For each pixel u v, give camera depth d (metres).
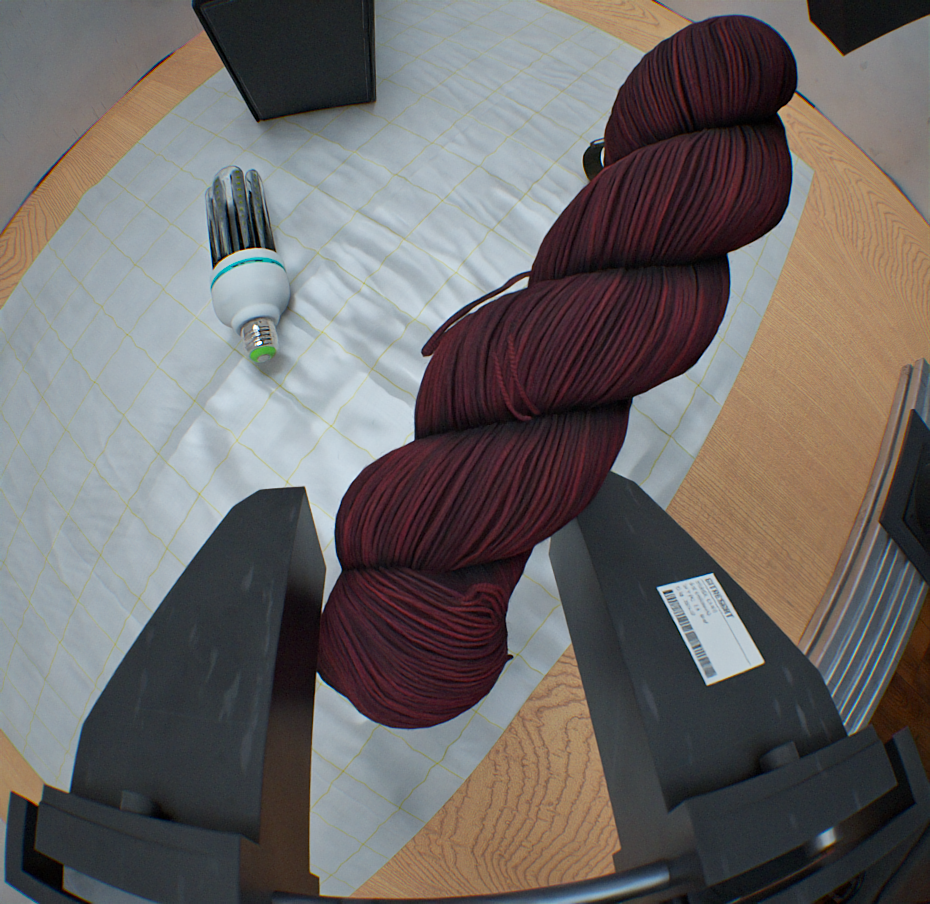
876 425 0.410
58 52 0.275
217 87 0.425
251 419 0.373
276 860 0.052
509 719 0.351
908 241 0.461
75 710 0.322
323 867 0.319
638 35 0.475
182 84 0.426
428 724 0.104
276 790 0.060
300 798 0.070
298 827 0.065
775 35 0.066
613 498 0.102
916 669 1.216
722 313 0.091
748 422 0.398
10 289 0.377
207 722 0.062
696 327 0.085
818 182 0.456
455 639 0.096
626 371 0.085
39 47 0.242
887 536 0.358
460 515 0.087
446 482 0.087
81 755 0.053
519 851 0.333
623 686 0.073
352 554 0.098
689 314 0.084
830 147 0.473
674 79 0.074
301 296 0.385
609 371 0.084
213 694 0.066
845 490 0.396
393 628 0.095
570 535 0.103
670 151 0.077
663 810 0.054
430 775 0.340
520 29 0.459
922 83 0.293
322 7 0.274
